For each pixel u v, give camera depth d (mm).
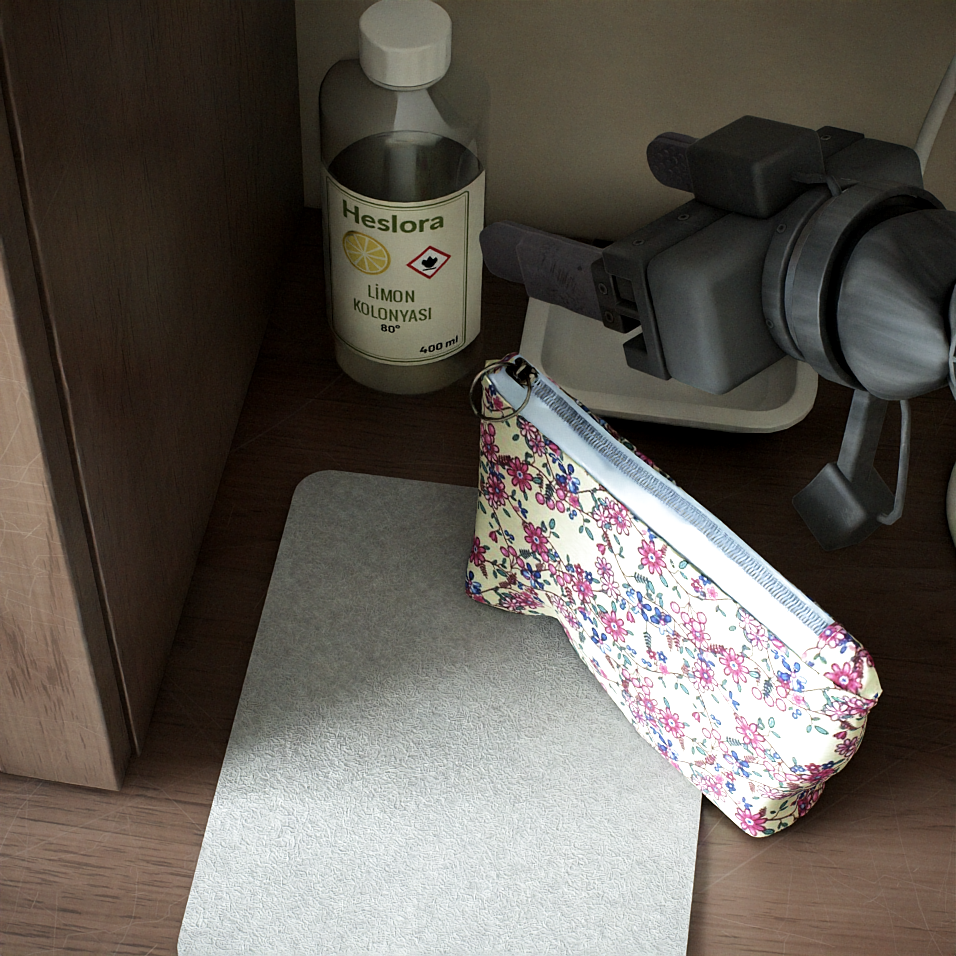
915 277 615
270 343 859
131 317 636
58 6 516
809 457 825
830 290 648
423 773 720
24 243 524
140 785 716
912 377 612
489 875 694
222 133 730
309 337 862
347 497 802
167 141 652
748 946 681
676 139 781
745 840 708
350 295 803
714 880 697
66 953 671
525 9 817
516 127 865
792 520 804
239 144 761
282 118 837
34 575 613
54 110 527
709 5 803
